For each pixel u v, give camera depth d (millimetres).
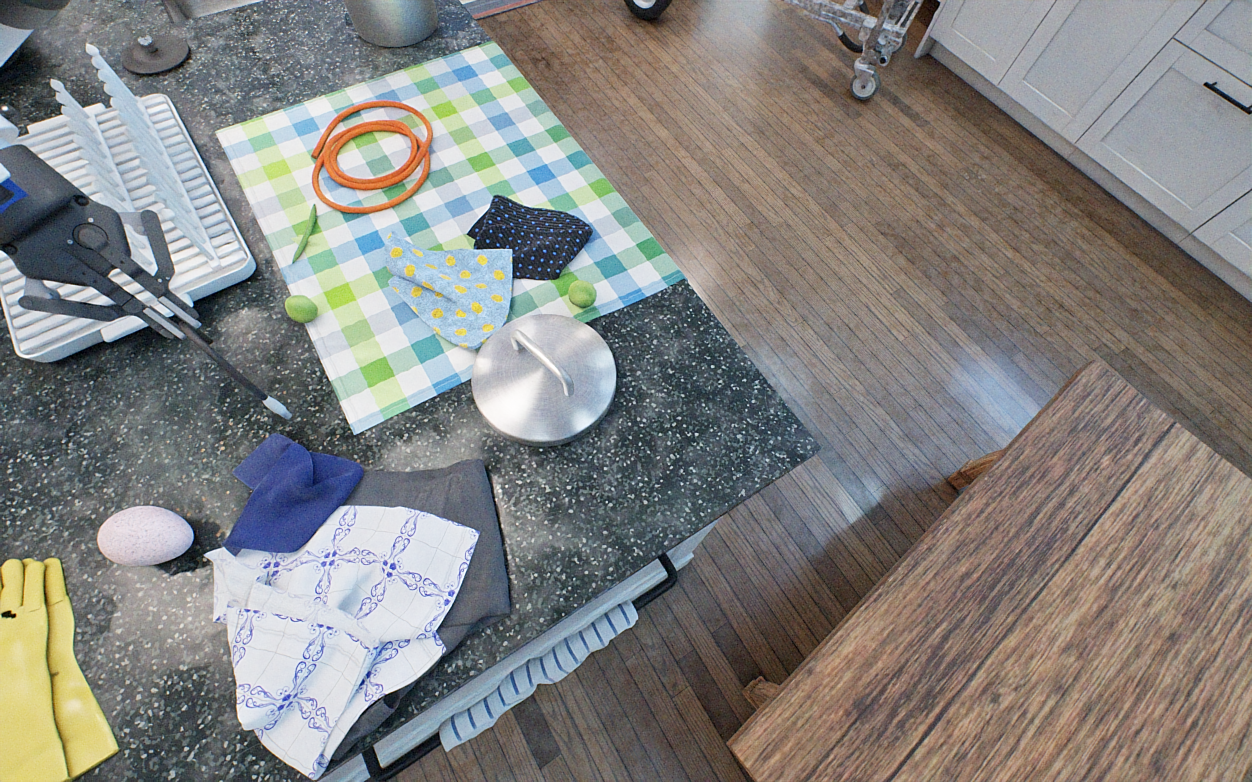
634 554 596
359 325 703
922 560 1040
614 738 1299
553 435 629
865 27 2186
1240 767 916
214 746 502
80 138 696
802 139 2251
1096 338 1885
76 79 876
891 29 2151
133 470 608
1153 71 1864
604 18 2544
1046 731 925
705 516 619
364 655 513
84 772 487
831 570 1496
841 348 1813
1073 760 908
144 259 670
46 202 426
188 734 505
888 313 1886
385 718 496
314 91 892
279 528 578
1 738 487
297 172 812
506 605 556
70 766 486
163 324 502
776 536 1529
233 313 702
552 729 1300
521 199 812
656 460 645
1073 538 1074
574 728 1303
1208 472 1152
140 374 659
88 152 688
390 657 532
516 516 608
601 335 716
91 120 783
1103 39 1942
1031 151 2291
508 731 1294
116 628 539
